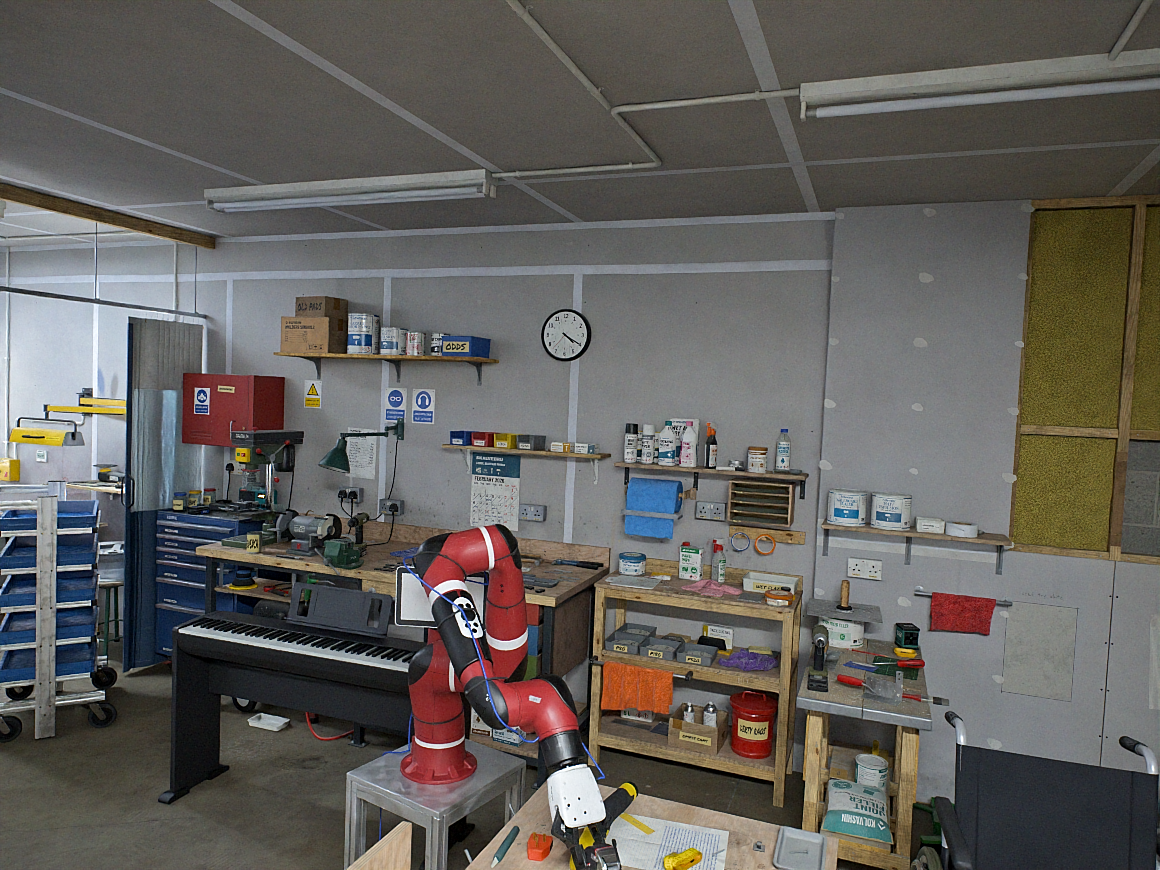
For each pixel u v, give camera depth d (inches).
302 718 168.02
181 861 116.38
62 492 173.76
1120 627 130.54
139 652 190.83
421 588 84.36
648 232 160.61
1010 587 136.18
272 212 168.84
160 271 208.50
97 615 171.16
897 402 141.80
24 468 229.69
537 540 170.65
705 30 77.83
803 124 102.70
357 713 129.51
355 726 156.17
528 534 172.25
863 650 136.29
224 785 138.79
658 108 96.94
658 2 72.73
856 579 145.18
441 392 179.03
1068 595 133.09
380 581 151.24
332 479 190.56
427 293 179.59
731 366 155.37
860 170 121.55
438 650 80.76
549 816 73.75
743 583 149.27
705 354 157.15
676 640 154.33
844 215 144.09
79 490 221.80
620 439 164.05
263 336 196.82
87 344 218.99
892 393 142.05
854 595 145.39
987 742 138.16
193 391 192.01
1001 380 135.75
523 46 83.11
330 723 166.11
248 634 130.46
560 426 168.80
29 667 152.66
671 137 109.94
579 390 167.00
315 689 132.06
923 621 141.31
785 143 110.37
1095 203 130.48
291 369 194.01
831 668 126.06
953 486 138.92
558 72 89.43
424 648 81.83
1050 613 134.11
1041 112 95.27
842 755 139.20
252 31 82.24
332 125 110.85
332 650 124.73
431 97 98.68
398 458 183.66
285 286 193.93
